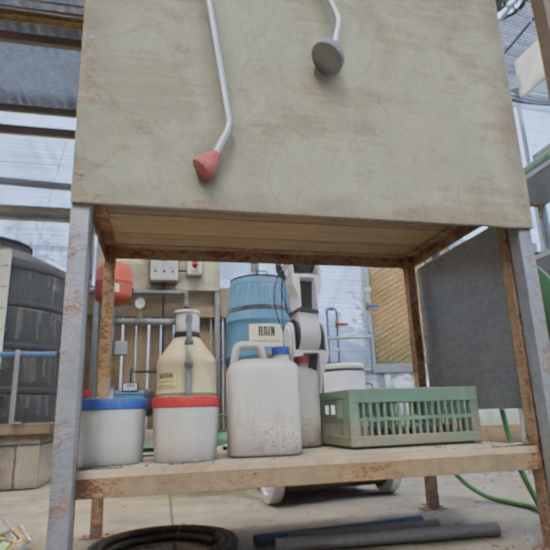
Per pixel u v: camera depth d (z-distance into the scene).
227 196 1.093
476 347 1.517
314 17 1.269
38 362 2.730
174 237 1.592
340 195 1.157
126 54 1.124
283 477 1.035
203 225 1.500
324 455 1.105
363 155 1.198
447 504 1.718
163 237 1.589
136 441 1.068
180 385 3.198
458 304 1.615
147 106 1.104
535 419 1.199
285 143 1.158
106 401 1.040
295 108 1.188
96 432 1.029
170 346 3.376
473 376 1.528
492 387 1.439
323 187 1.152
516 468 1.156
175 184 1.073
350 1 1.309
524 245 1.253
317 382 1.399
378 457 1.090
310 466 1.053
